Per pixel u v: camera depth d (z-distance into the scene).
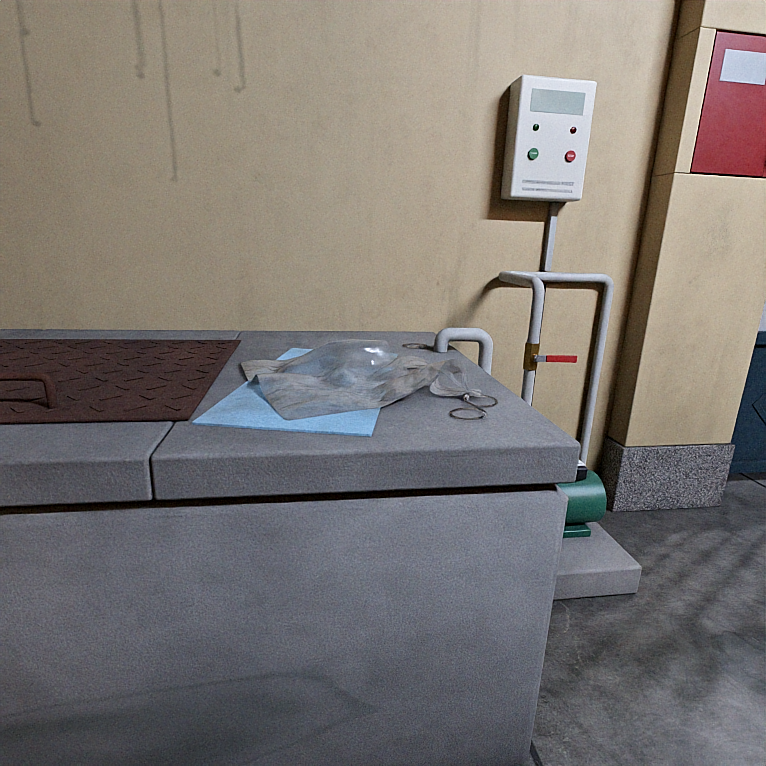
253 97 1.175
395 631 0.674
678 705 0.901
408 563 0.646
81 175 1.167
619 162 1.347
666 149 1.314
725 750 0.822
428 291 1.369
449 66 1.218
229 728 0.679
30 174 1.151
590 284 1.434
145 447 0.577
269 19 1.136
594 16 1.235
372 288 1.344
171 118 1.162
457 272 1.366
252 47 1.146
